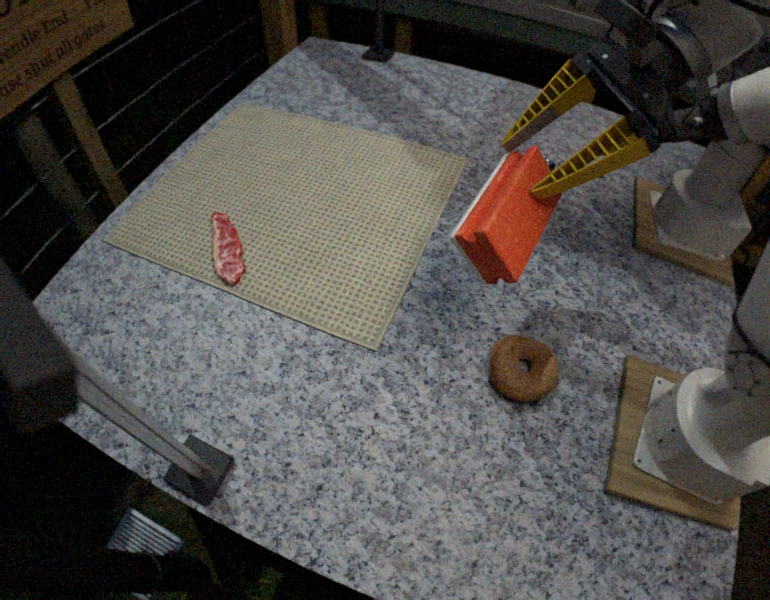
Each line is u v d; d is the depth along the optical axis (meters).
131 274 0.608
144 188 0.713
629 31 0.312
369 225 0.662
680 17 0.323
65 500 1.101
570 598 0.386
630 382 0.511
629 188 0.739
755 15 0.263
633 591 0.385
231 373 0.527
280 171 0.730
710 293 0.609
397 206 0.686
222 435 0.483
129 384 0.513
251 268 0.614
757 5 0.204
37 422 0.137
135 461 0.459
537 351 0.526
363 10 1.621
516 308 0.587
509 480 0.460
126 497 1.125
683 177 0.630
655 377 0.515
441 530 0.431
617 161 0.386
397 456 0.476
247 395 0.512
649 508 0.435
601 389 0.521
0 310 0.145
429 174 0.731
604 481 0.456
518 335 0.541
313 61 0.963
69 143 1.655
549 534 0.425
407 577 0.403
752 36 0.302
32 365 0.132
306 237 0.647
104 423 0.482
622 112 1.522
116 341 0.546
